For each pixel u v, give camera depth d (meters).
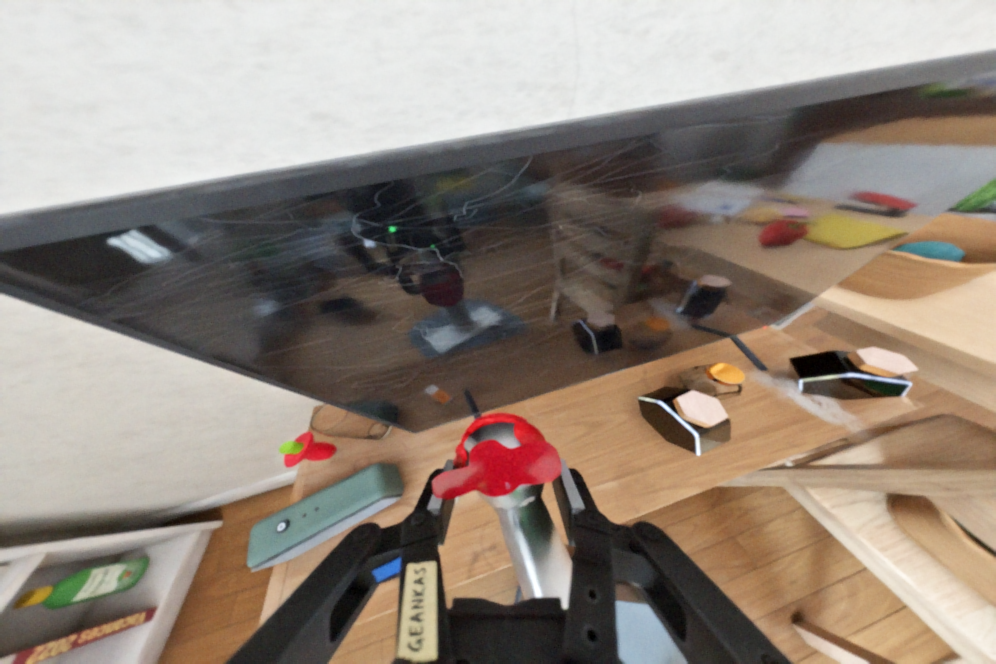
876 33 0.251
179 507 0.826
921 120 0.155
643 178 0.132
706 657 0.063
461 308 0.177
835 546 0.662
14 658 0.494
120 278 0.101
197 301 0.118
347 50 0.167
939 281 0.406
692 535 0.711
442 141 0.102
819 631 0.540
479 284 0.162
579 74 0.211
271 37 0.155
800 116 0.129
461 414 0.378
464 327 0.197
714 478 0.343
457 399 0.321
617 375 0.485
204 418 0.464
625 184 0.132
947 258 0.452
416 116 0.204
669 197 0.148
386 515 0.355
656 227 0.166
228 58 0.156
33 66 0.141
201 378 0.377
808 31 0.233
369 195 0.102
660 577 0.076
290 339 0.155
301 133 0.193
